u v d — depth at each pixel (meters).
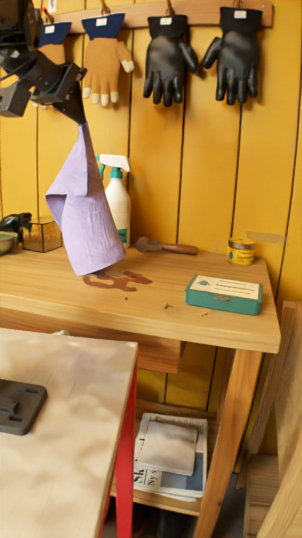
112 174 0.854
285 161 0.799
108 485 0.273
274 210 0.845
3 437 0.303
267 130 0.787
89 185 0.643
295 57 0.709
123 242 0.899
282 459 0.678
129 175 0.921
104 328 0.586
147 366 0.587
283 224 0.849
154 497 0.741
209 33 0.745
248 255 0.798
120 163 0.844
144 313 0.545
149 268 0.764
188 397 1.095
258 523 0.762
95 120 0.896
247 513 0.812
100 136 0.907
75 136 0.925
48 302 0.571
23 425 0.311
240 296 0.549
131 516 0.614
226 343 0.504
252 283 0.610
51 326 0.618
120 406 0.364
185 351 1.043
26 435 0.310
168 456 0.835
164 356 0.571
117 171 0.850
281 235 0.859
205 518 0.686
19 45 0.450
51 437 0.311
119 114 0.874
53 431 0.320
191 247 0.869
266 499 0.836
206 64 0.722
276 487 0.875
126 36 0.799
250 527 0.752
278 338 0.480
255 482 0.899
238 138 0.818
